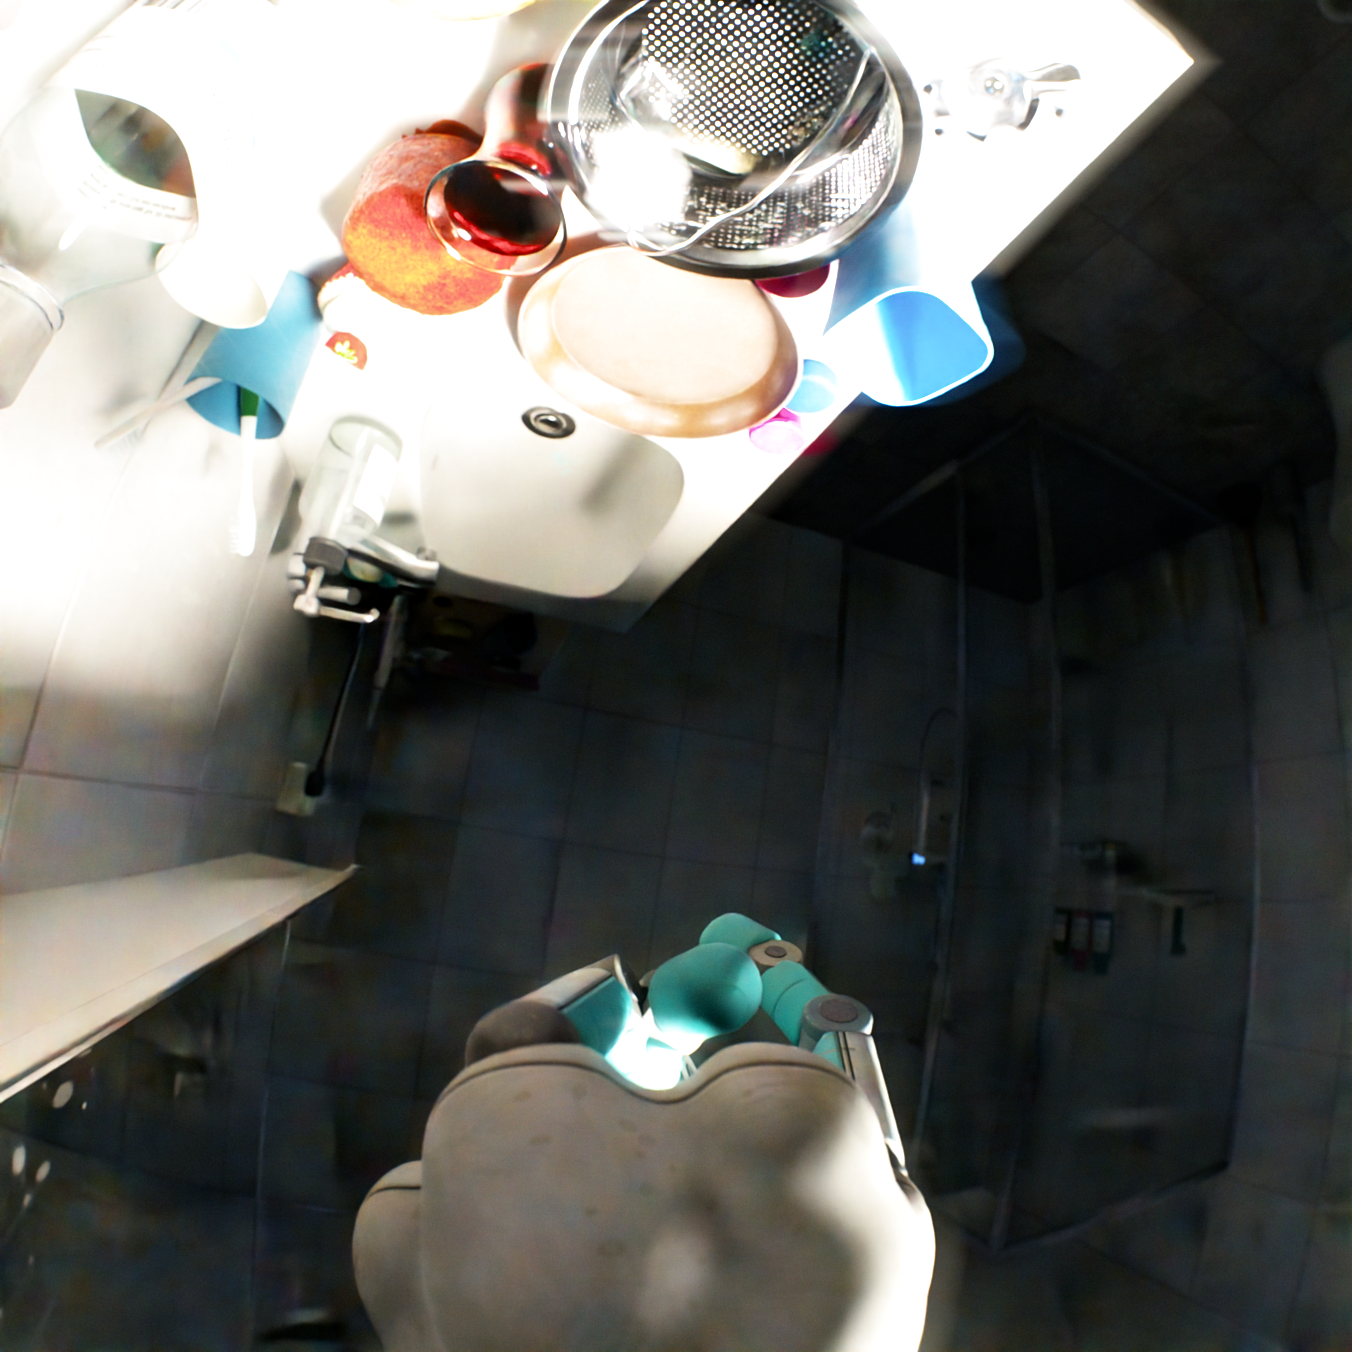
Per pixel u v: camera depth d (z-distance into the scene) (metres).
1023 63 0.191
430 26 0.212
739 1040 1.826
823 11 0.195
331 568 0.515
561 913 1.772
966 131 0.233
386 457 0.532
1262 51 0.569
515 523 0.903
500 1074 0.099
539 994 0.131
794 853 2.028
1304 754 1.374
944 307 0.281
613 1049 0.166
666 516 0.671
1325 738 1.323
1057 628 1.331
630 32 0.214
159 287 0.312
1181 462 1.547
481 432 0.762
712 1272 0.076
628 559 0.822
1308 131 0.646
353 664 0.996
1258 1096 1.191
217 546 0.510
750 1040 1.835
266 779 0.784
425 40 0.219
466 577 0.885
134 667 0.406
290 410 0.374
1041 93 0.196
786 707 2.143
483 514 0.887
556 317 0.390
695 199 0.273
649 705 2.002
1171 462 1.559
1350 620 1.304
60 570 0.296
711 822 1.972
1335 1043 1.058
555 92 0.189
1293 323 1.007
